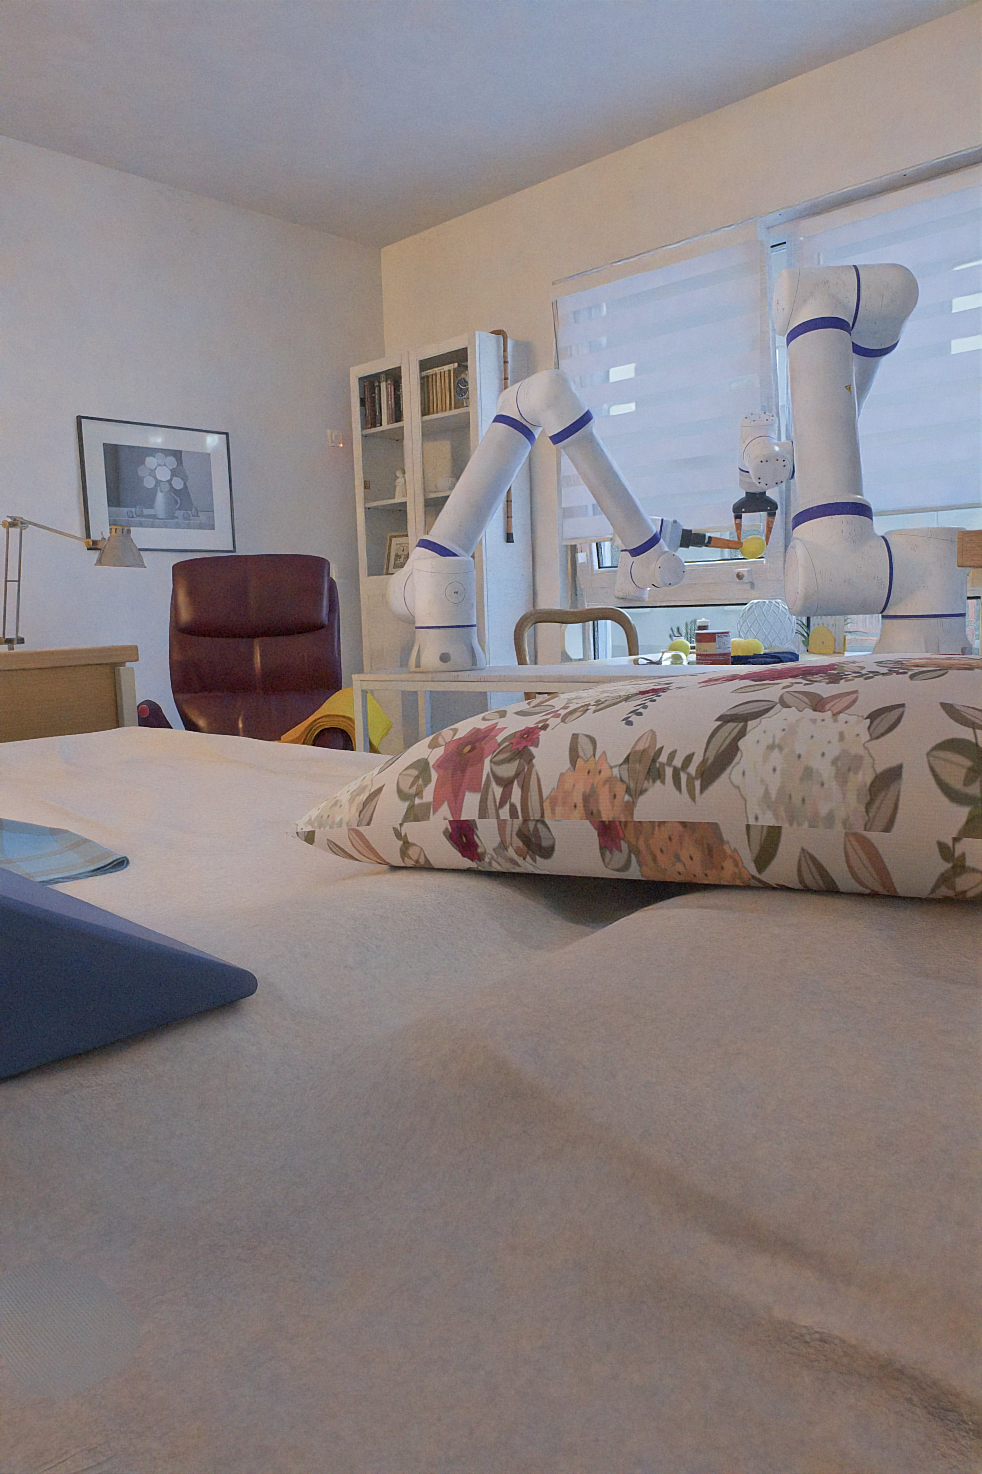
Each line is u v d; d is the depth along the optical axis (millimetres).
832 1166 387
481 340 4038
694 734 676
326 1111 527
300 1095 545
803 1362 339
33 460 3698
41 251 3672
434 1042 526
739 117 3485
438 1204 453
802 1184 386
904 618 1992
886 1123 396
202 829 1148
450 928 734
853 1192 374
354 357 4724
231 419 4277
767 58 3213
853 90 3212
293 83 3268
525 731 782
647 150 3747
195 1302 404
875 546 1978
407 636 4508
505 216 4248
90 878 948
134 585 4010
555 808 729
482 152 3811
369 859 870
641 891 854
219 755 1697
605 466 2697
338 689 3652
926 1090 409
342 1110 521
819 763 611
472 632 2548
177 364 4084
